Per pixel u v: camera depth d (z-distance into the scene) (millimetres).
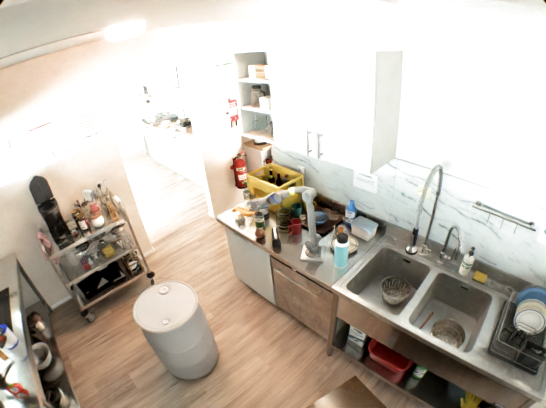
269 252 2127
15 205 2162
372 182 2086
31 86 1946
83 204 2480
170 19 1948
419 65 1473
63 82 2147
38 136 5878
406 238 2034
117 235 2855
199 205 4398
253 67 2087
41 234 2152
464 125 1436
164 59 2772
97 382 2005
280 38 2089
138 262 2923
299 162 2548
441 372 1384
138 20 1223
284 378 2080
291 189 1855
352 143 1666
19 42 764
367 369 1900
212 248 3523
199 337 1912
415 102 1600
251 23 3317
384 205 2092
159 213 4289
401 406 1749
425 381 1710
